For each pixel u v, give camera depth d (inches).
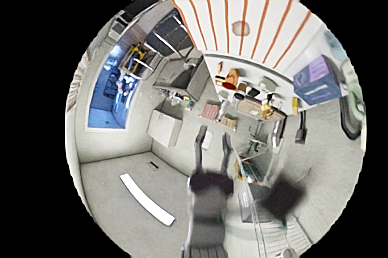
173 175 67.34
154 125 71.07
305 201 6.34
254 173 30.93
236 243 11.91
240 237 13.88
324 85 3.07
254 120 67.78
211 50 10.68
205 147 74.00
